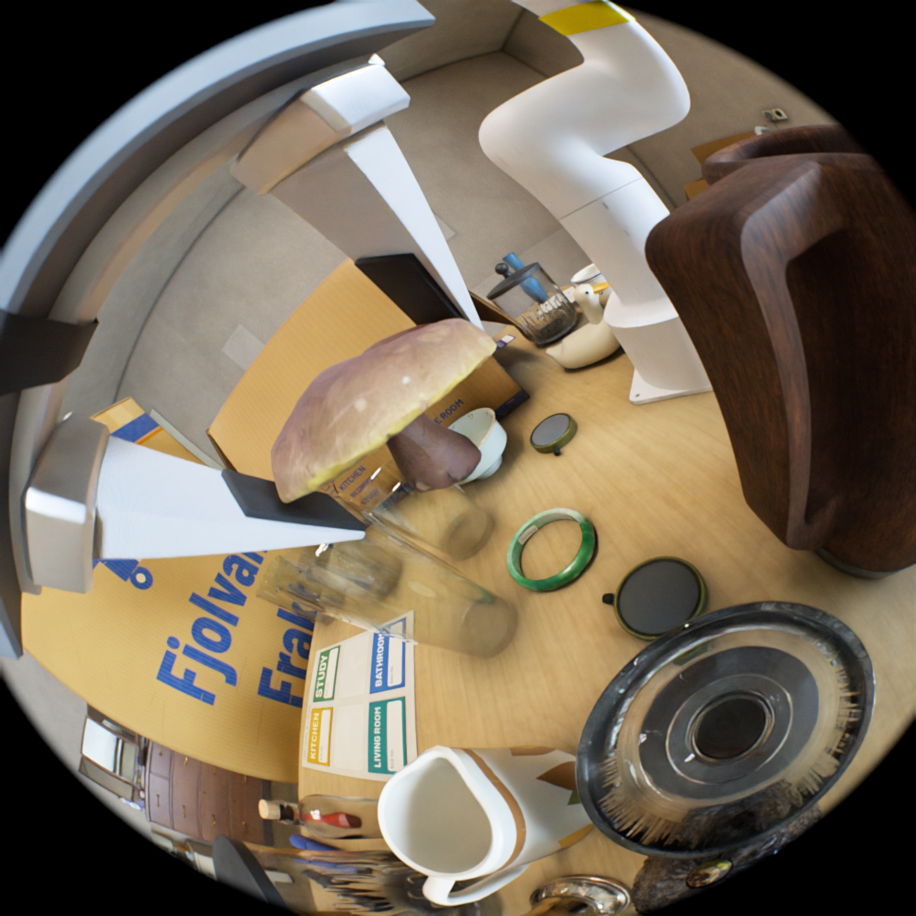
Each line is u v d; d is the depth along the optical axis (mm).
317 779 156
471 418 366
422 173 1234
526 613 193
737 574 117
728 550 128
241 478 56
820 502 52
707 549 138
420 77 716
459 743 141
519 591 211
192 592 357
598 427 274
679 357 195
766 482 50
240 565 482
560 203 154
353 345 301
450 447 67
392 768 142
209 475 51
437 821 60
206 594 378
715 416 186
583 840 50
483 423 363
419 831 50
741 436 51
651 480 197
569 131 101
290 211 1215
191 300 1336
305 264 1431
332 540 64
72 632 119
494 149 131
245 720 261
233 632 371
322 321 299
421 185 1281
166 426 1708
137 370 1436
